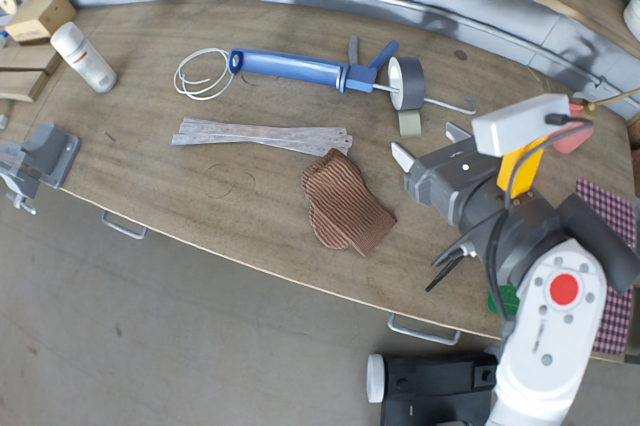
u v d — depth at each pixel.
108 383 1.286
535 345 0.177
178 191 0.539
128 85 0.625
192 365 1.309
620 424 1.029
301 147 0.546
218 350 1.326
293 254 0.498
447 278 0.474
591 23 0.293
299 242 0.503
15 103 0.671
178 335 1.350
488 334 0.445
